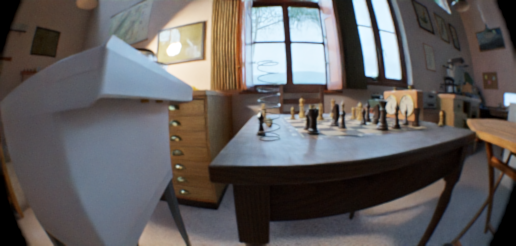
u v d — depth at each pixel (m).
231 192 1.359
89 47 1.726
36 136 0.067
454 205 0.449
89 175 0.144
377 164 0.174
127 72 0.147
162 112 0.543
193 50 1.648
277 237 0.799
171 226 0.829
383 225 0.690
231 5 1.487
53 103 0.079
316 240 0.732
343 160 0.180
